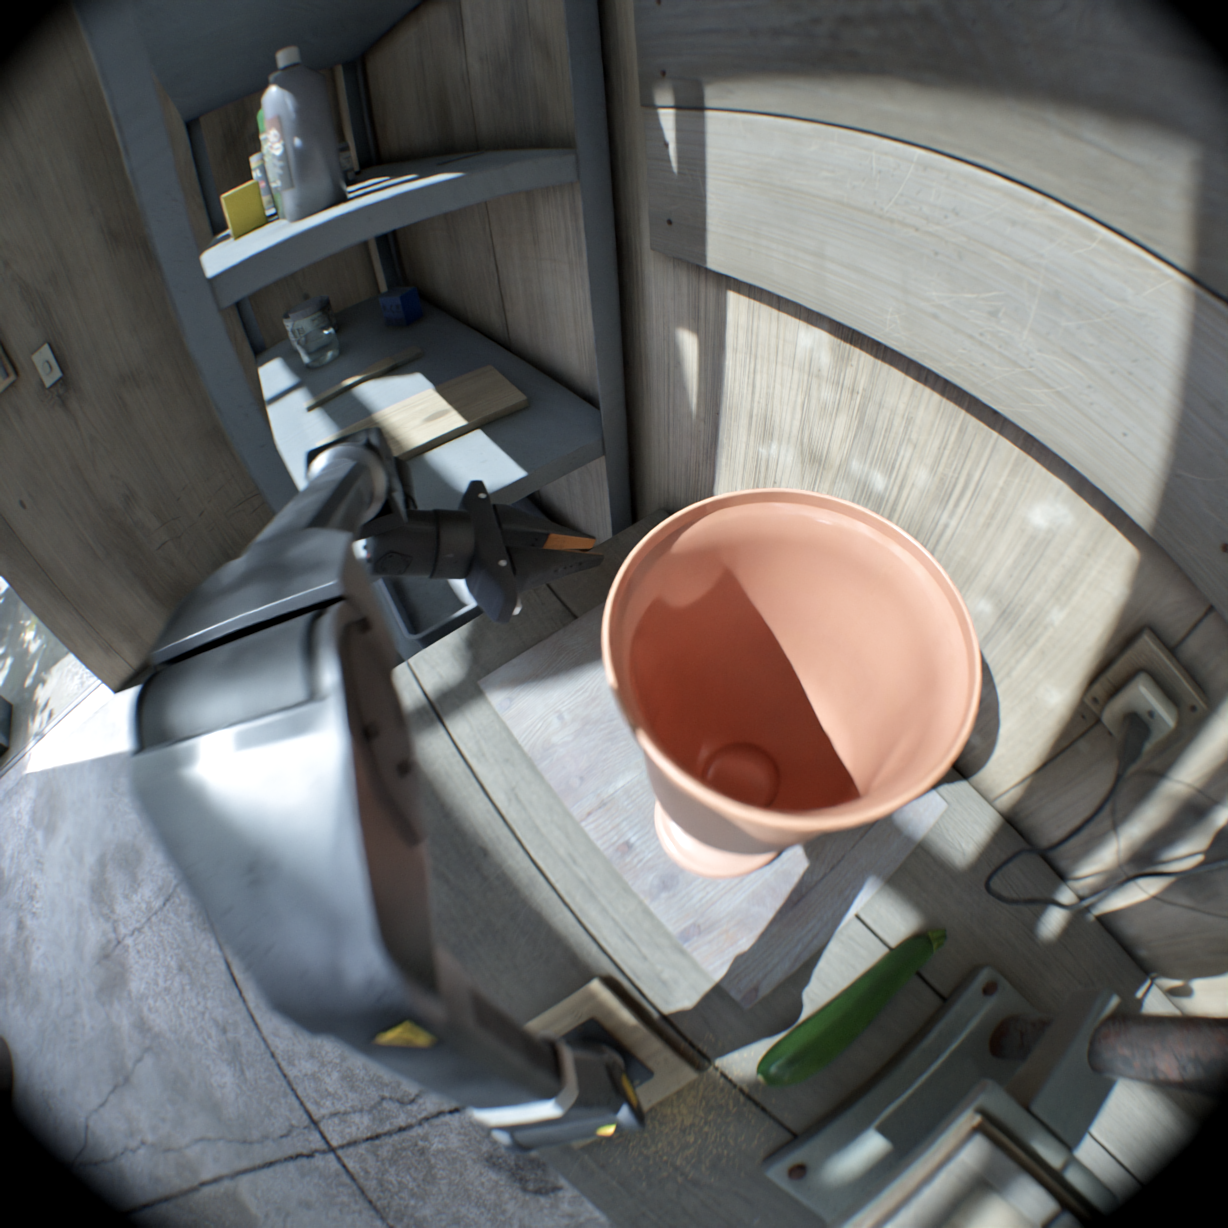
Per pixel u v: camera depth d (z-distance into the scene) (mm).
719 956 366
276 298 1174
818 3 151
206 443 1282
